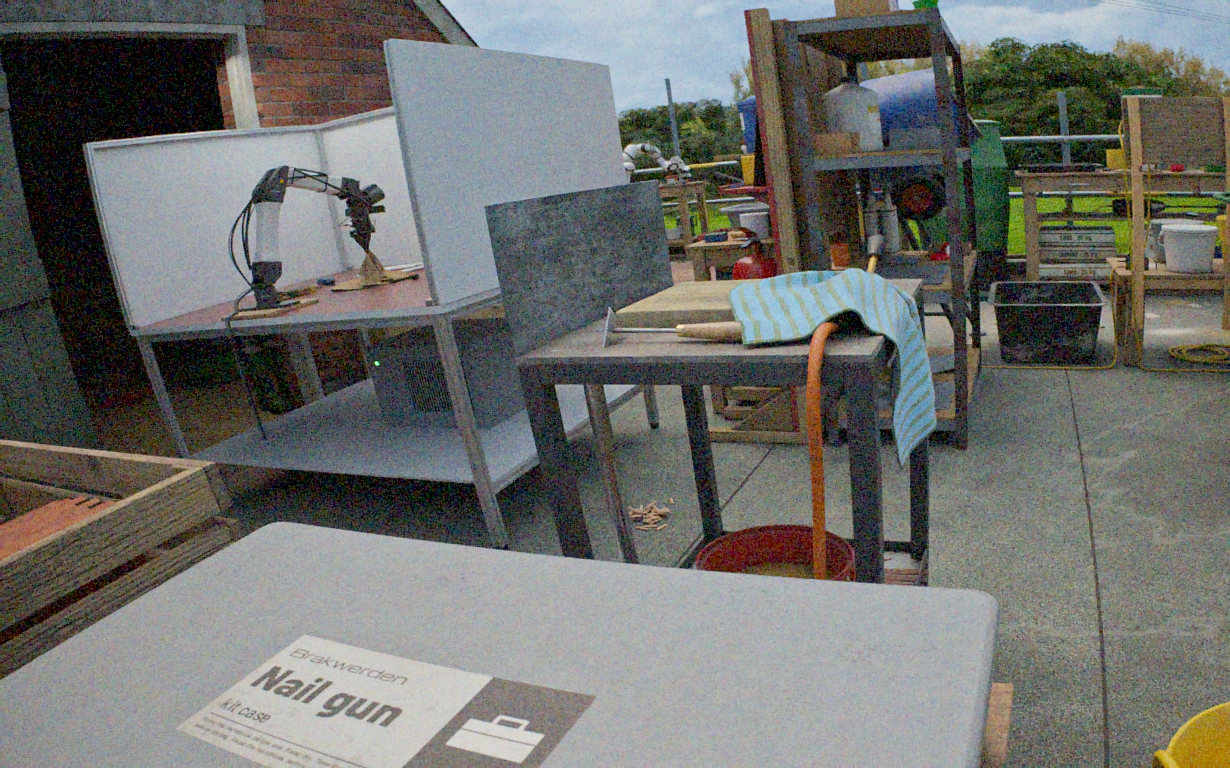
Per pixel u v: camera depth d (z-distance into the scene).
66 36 2.037
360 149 2.874
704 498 1.559
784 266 2.387
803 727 0.349
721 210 2.955
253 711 0.381
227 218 2.555
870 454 0.891
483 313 4.071
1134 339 3.030
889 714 0.351
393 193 2.908
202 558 0.628
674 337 1.013
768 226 2.812
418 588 0.512
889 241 2.961
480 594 0.499
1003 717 0.503
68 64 4.225
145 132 5.007
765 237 2.806
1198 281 2.815
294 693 0.397
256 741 0.355
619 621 0.456
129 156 2.149
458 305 1.838
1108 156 4.432
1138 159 2.694
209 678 0.412
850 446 0.895
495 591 0.501
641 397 3.318
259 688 0.402
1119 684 1.276
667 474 2.478
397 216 2.944
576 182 2.299
